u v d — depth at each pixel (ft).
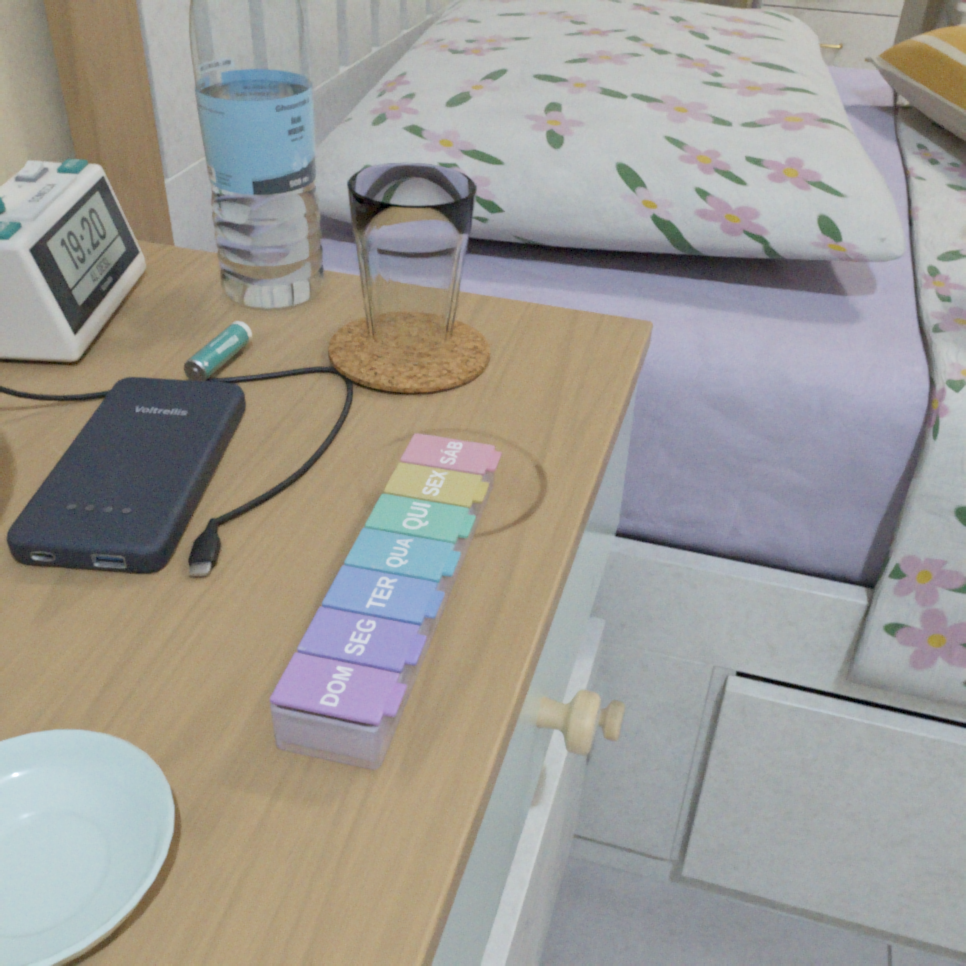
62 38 2.210
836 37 8.694
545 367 1.906
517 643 1.324
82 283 1.885
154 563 1.398
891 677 2.473
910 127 3.854
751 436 2.369
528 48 3.108
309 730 1.199
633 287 2.620
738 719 2.682
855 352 2.365
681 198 2.529
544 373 1.888
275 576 1.416
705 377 2.348
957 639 2.397
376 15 3.745
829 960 3.126
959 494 2.237
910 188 3.321
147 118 2.477
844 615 2.469
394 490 1.450
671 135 2.640
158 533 1.407
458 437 1.708
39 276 1.760
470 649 1.313
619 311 2.489
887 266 2.825
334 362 1.856
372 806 1.117
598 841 3.299
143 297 2.093
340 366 1.843
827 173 2.548
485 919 1.453
